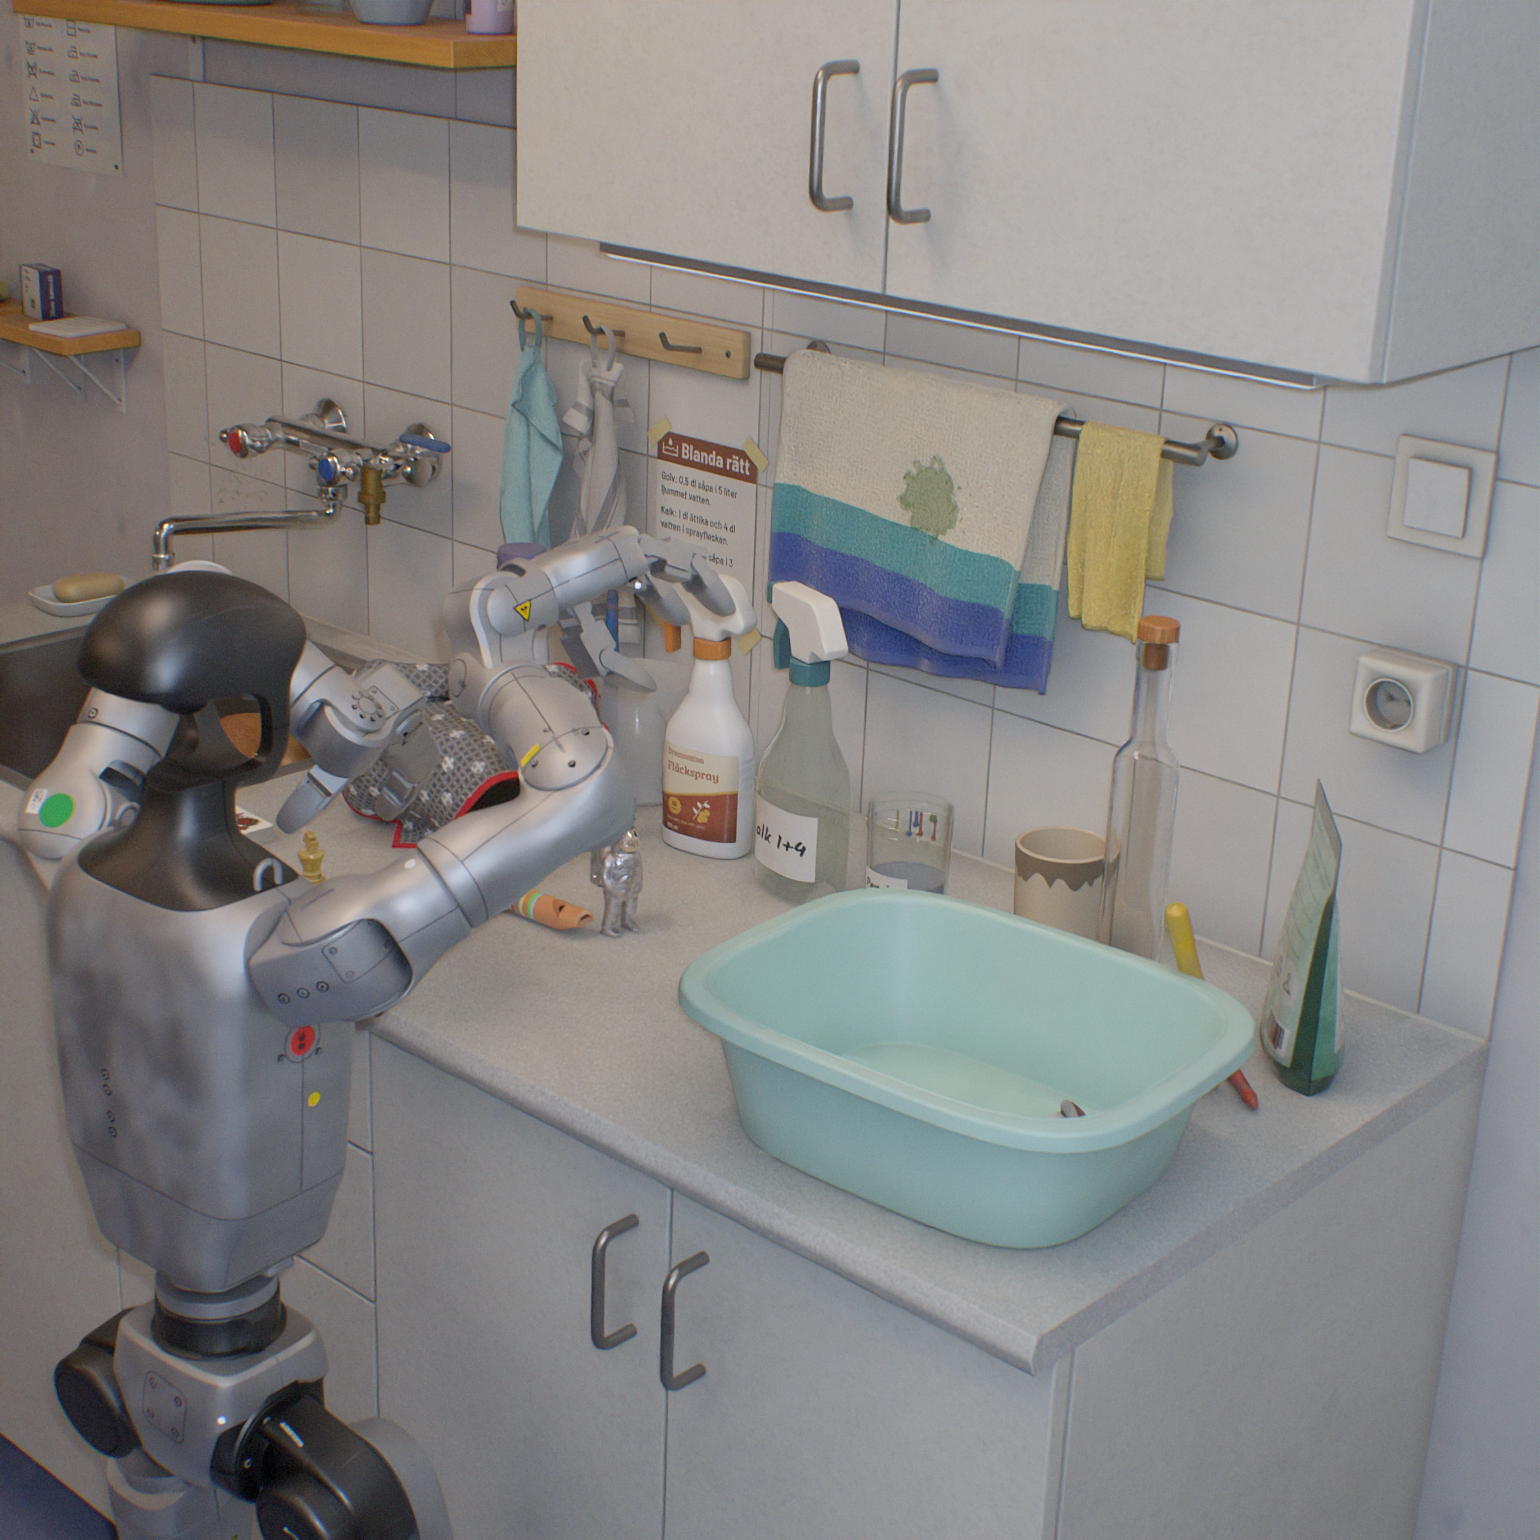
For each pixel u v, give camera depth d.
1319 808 1.906
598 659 1.771
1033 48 1.657
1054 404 2.032
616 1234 1.825
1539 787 1.896
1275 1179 1.753
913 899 1.909
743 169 1.859
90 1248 2.445
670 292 2.392
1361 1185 1.862
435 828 2.272
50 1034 2.397
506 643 1.711
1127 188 1.633
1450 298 1.597
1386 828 1.988
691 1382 1.820
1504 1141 1.991
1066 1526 1.650
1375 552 1.936
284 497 2.899
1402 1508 2.104
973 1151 1.614
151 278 2.993
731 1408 1.818
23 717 2.797
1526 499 1.839
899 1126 1.644
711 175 1.882
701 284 2.361
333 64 2.667
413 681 2.274
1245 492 2.004
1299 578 1.988
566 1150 1.881
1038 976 1.862
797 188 1.827
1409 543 1.914
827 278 1.828
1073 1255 1.647
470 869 1.566
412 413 2.702
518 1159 1.925
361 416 2.765
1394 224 1.521
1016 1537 1.645
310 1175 1.669
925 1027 1.918
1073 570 2.057
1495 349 1.663
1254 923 2.098
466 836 1.576
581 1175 1.875
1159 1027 1.798
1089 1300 1.596
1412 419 1.887
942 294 1.758
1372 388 1.904
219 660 1.551
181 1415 1.728
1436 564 1.902
